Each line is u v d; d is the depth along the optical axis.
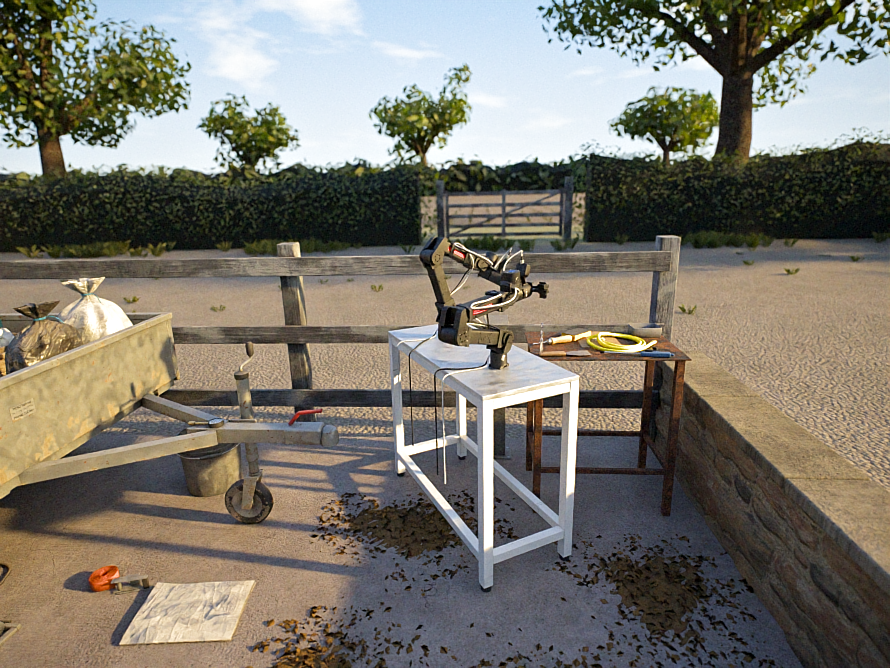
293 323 2.719
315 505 2.303
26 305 1.970
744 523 1.816
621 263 2.493
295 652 1.565
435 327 2.392
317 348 4.629
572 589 1.790
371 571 1.897
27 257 12.274
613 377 3.756
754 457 1.709
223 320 5.741
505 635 1.614
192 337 2.752
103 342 2.071
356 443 2.856
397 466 2.497
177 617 1.699
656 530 2.082
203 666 1.539
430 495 2.136
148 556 2.011
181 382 3.878
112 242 12.679
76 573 1.933
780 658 1.520
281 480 2.510
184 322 5.695
